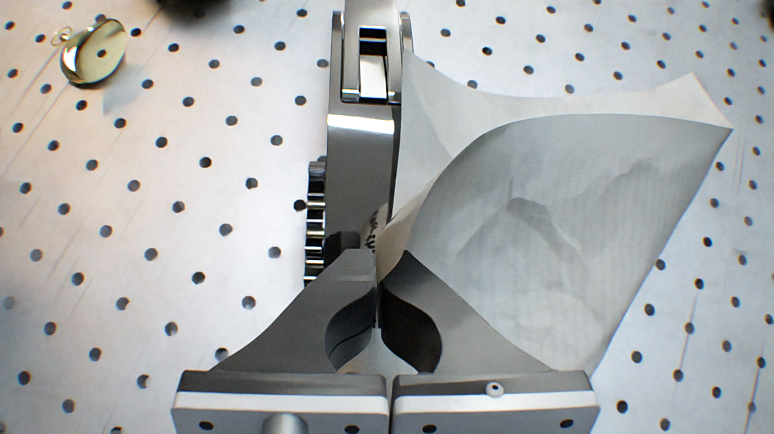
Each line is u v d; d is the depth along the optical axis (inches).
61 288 9.09
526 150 7.68
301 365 4.94
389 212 8.52
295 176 10.26
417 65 8.61
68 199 9.63
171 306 9.23
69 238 9.40
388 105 8.70
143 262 9.42
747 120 12.04
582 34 12.20
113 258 9.38
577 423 4.28
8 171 9.66
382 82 8.84
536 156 7.81
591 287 8.63
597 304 8.61
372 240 8.52
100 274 9.26
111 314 9.06
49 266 9.19
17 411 8.31
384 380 4.38
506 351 5.23
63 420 8.38
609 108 11.54
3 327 8.73
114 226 9.57
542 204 8.31
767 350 10.14
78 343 8.83
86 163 9.89
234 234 9.77
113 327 8.99
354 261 6.57
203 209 9.86
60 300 9.02
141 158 10.05
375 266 6.60
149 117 10.34
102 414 8.50
